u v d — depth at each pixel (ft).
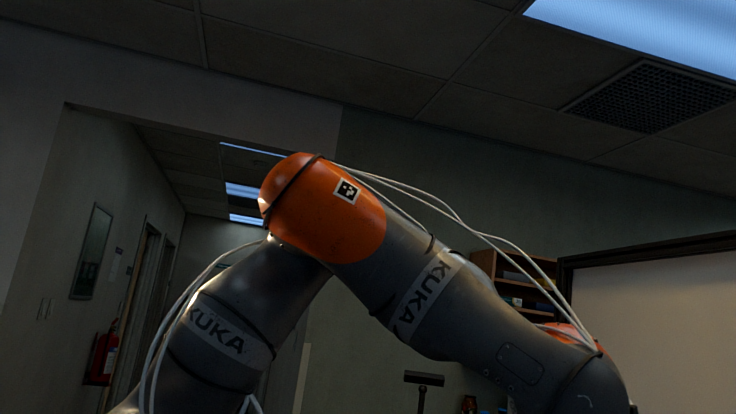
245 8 6.977
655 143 9.411
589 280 5.301
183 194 20.079
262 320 2.031
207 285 2.100
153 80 8.704
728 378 3.616
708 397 3.740
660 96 7.680
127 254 14.379
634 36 6.351
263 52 8.096
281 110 9.223
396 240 1.976
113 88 8.506
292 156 2.081
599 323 5.030
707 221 11.443
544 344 1.736
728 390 3.601
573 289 5.539
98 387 14.106
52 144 8.131
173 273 23.454
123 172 12.392
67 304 10.276
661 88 7.424
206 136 9.022
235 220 24.281
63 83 8.312
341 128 9.476
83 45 8.498
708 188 11.339
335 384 8.640
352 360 8.787
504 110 8.919
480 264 9.199
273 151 9.329
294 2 6.684
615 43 6.536
